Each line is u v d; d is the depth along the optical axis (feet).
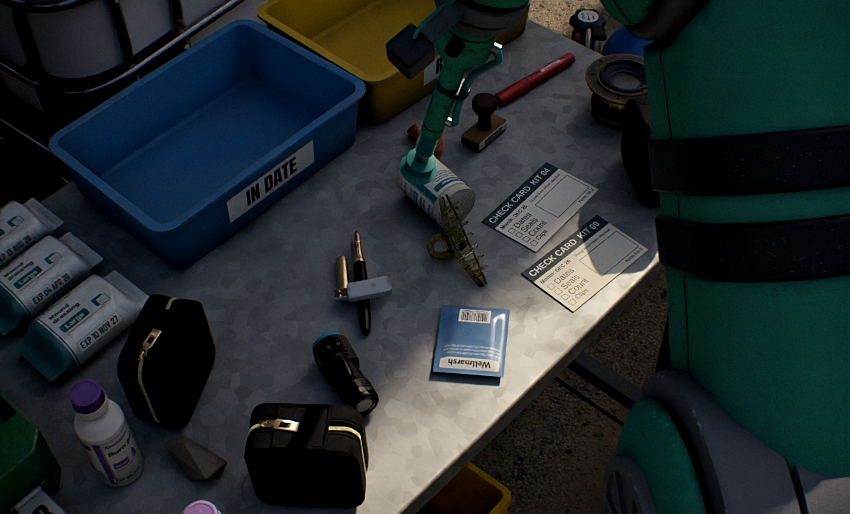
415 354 3.472
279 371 3.439
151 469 3.194
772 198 0.853
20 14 6.390
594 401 6.228
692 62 0.886
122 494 3.134
